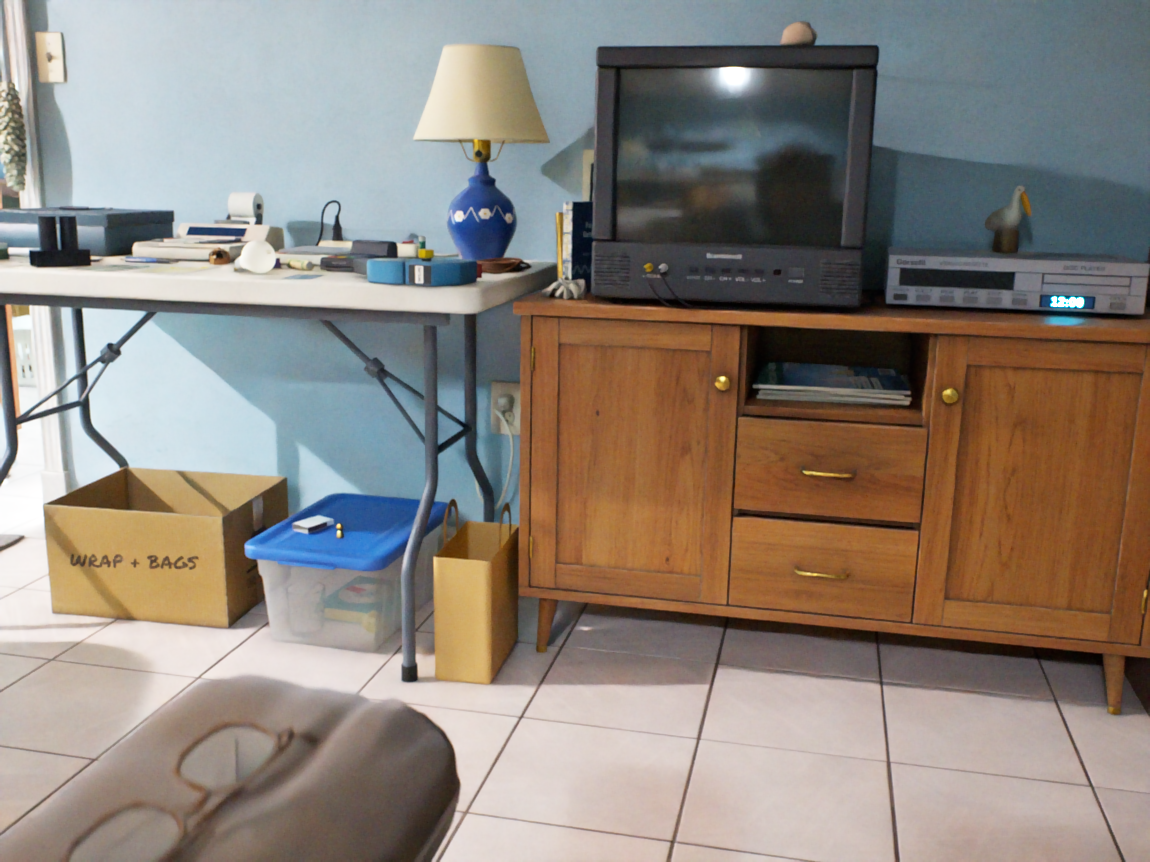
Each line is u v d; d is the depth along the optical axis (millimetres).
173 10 2561
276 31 2520
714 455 2042
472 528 2283
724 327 1989
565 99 2414
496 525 2271
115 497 2603
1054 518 1942
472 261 1943
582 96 2405
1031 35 2194
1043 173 2242
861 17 2253
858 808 1710
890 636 2354
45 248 2101
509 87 2187
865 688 2113
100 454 2853
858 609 2045
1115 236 2238
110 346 2389
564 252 2171
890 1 2236
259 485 2596
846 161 1890
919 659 2244
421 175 2518
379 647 2254
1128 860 1591
